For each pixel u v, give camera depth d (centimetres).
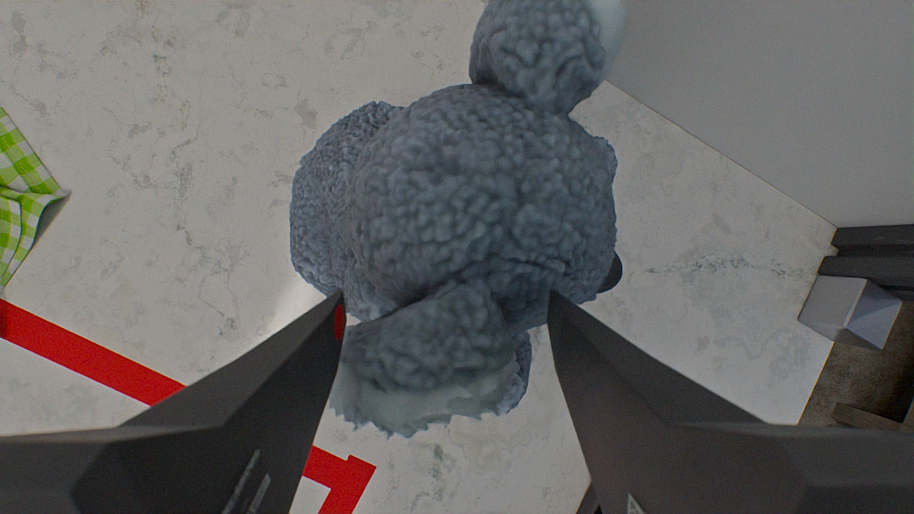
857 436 5.1
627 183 31.9
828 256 33.9
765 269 33.5
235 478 7.4
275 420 8.6
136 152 27.1
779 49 22.2
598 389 9.4
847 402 132.3
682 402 7.6
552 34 11.8
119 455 5.1
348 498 28.7
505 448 30.4
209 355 27.6
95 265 26.7
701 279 32.7
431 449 29.6
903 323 135.5
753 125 28.4
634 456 8.1
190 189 27.5
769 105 26.0
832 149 26.8
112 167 26.9
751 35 22.2
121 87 27.0
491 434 30.2
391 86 29.5
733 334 33.1
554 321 11.9
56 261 26.4
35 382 26.1
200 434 6.4
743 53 23.5
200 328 27.5
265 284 28.1
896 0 17.4
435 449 29.6
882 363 134.3
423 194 11.7
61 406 26.3
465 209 11.4
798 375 33.9
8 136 26.0
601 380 9.2
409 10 29.7
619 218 31.8
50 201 25.8
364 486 28.9
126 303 26.9
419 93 29.7
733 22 22.0
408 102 29.6
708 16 22.4
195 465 6.4
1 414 25.9
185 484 6.2
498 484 30.3
